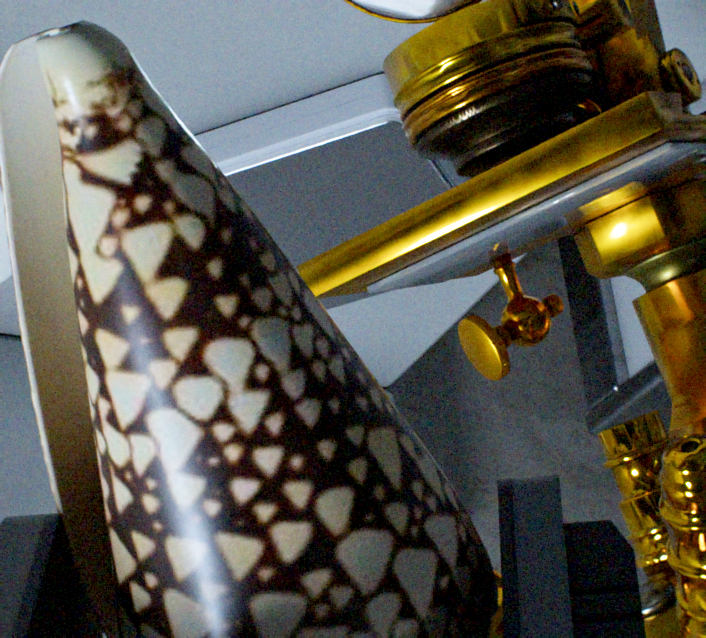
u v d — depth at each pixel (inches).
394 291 26.84
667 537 14.01
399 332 28.02
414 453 6.92
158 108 6.43
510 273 16.35
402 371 29.28
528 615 6.53
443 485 7.04
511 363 32.26
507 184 13.38
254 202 22.87
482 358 16.19
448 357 31.63
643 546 14.15
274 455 6.44
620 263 16.18
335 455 6.55
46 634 7.06
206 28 20.79
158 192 6.33
